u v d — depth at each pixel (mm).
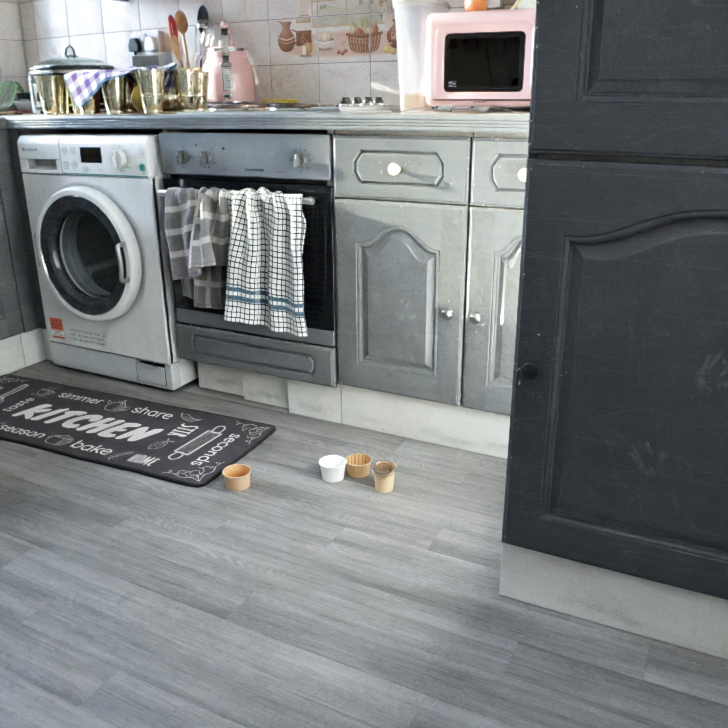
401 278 1949
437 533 1670
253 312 2100
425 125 1768
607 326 1161
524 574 1416
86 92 2268
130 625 1380
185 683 1240
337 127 1878
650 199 1071
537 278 1189
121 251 2298
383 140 1848
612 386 1189
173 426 2214
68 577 1520
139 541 1646
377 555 1592
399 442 2112
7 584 1495
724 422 1123
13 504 1797
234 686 1234
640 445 1198
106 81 2242
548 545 1338
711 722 1144
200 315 2321
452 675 1255
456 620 1390
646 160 1086
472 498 1814
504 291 1828
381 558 1582
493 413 1982
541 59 1079
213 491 1856
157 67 2259
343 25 2423
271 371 2249
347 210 1959
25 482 1901
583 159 1128
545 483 1302
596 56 1048
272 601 1447
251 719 1167
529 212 1161
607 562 1293
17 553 1600
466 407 1986
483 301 1861
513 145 1701
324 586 1492
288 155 1989
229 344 2294
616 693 1209
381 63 2405
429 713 1176
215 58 2460
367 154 1881
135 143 2188
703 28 969
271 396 2360
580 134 1088
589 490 1266
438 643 1331
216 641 1339
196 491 1857
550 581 1393
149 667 1276
